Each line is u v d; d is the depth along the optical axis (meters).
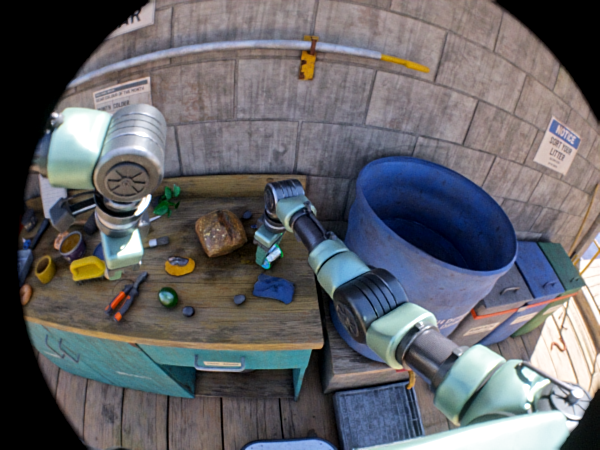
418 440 0.092
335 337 1.111
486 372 0.219
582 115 0.801
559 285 1.201
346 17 0.599
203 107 0.770
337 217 1.230
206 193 0.973
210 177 0.928
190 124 0.806
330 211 1.199
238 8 0.529
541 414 0.094
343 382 1.215
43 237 0.707
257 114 0.830
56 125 0.107
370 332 0.358
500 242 0.828
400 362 0.322
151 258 0.756
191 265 0.757
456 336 1.285
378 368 1.034
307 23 0.608
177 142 0.848
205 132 0.842
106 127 0.158
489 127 0.925
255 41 0.587
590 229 1.593
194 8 0.489
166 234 0.833
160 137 0.191
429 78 0.773
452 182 0.984
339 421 1.181
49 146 0.112
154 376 0.855
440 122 0.912
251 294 0.732
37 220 0.760
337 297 0.413
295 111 0.843
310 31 0.633
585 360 1.544
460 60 0.707
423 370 0.288
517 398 0.170
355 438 1.184
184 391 1.017
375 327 0.355
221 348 0.639
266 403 1.275
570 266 1.360
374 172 0.921
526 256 1.325
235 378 1.232
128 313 0.615
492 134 0.951
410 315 0.345
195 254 0.795
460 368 0.239
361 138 0.950
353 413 1.203
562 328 1.806
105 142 0.153
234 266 0.788
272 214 0.606
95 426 0.883
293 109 0.837
